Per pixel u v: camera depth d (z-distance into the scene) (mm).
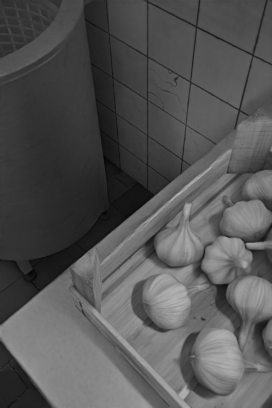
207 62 981
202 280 479
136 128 1398
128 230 527
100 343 448
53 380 429
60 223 1201
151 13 1021
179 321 423
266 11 796
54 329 458
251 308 412
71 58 881
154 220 485
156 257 499
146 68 1163
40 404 1198
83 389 423
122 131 1481
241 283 427
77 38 885
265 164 550
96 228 1525
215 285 475
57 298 478
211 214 531
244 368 402
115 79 1312
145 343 441
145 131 1367
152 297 426
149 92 1220
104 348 445
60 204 1139
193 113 1131
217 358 384
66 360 439
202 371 388
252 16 824
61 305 474
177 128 1226
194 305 463
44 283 1408
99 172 1261
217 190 552
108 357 439
